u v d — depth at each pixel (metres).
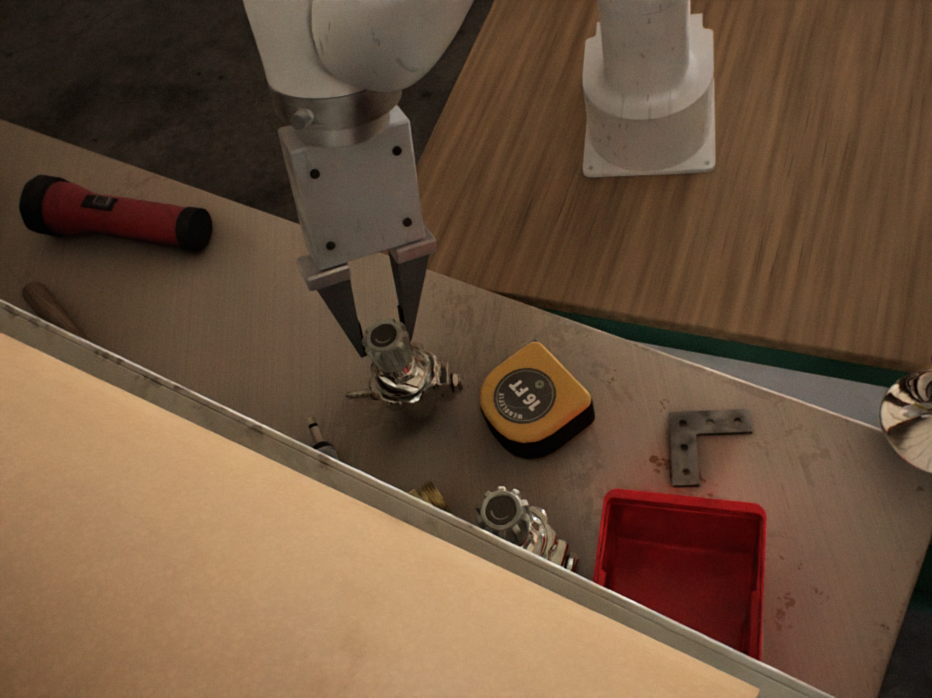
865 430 0.656
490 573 0.131
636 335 0.847
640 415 0.697
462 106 0.999
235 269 0.858
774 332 0.779
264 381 0.784
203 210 0.863
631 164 0.890
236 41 2.319
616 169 0.902
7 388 0.148
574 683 0.105
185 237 0.851
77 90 2.344
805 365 0.796
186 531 0.120
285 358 0.792
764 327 0.784
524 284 0.858
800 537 0.625
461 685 0.103
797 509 0.636
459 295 0.790
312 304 0.818
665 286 0.825
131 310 0.857
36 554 0.115
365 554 0.123
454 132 0.980
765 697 0.185
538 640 0.113
